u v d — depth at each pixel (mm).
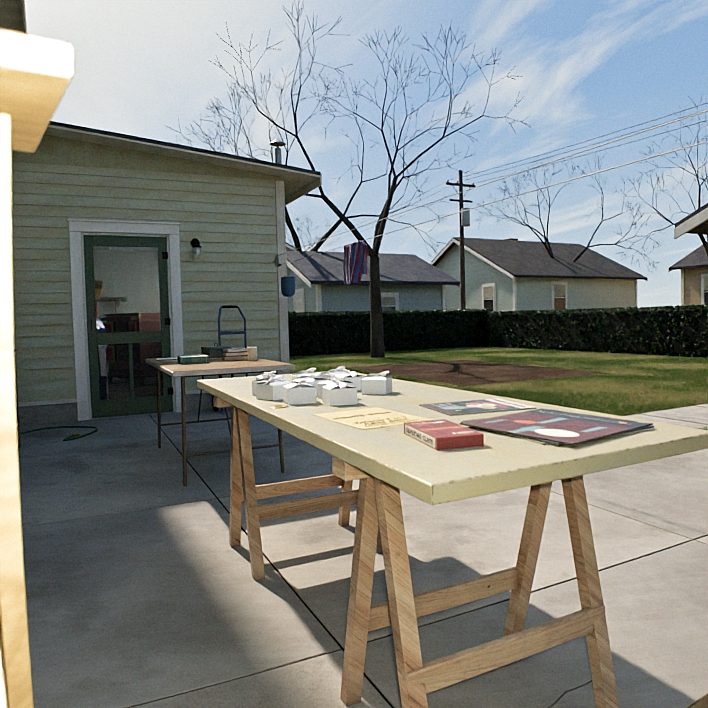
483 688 1556
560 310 15879
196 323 6714
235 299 6895
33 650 1770
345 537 2707
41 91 327
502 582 1663
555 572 2263
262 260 7021
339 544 2623
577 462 1064
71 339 6138
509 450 1144
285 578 2285
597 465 1088
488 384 8399
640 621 1865
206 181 6690
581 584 1465
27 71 300
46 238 5995
